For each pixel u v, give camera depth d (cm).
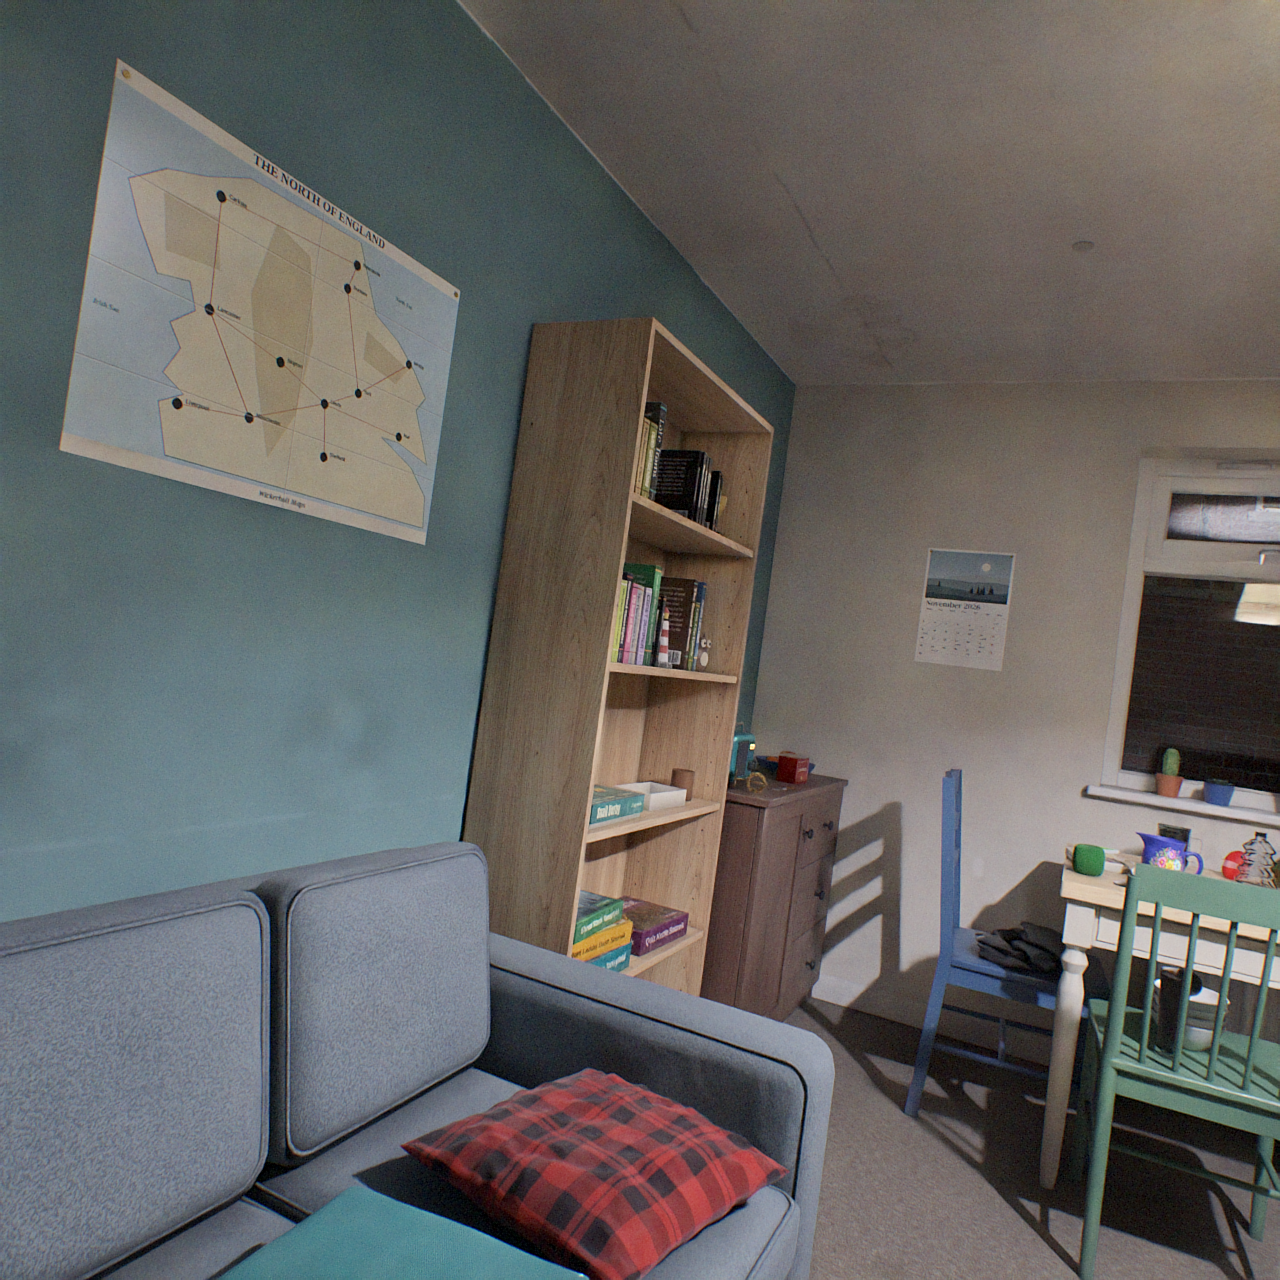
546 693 189.9
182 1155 102.1
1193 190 197.4
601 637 185.3
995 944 257.9
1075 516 315.0
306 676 153.7
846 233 236.5
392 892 136.1
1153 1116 275.7
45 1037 90.3
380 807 173.6
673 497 227.3
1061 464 318.2
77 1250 92.1
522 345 197.8
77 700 119.4
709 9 162.5
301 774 155.1
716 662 257.7
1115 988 194.1
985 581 326.1
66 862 120.4
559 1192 109.1
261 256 136.7
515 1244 111.6
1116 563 308.3
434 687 183.9
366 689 166.7
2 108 104.2
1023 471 323.5
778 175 213.4
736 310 296.8
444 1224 98.6
